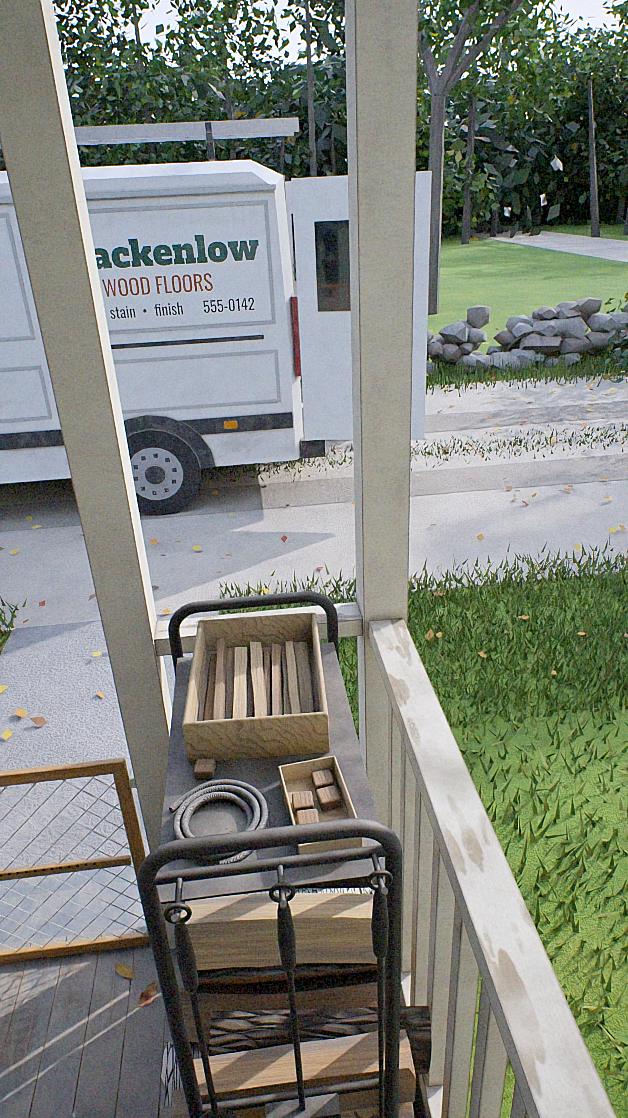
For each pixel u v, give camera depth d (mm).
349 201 1183
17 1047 1626
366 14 1008
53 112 1018
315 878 921
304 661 1300
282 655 1327
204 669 1322
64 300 1129
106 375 1187
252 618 1348
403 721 1182
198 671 1242
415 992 1435
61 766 1557
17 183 1052
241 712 1161
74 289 1124
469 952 1022
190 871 865
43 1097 1533
